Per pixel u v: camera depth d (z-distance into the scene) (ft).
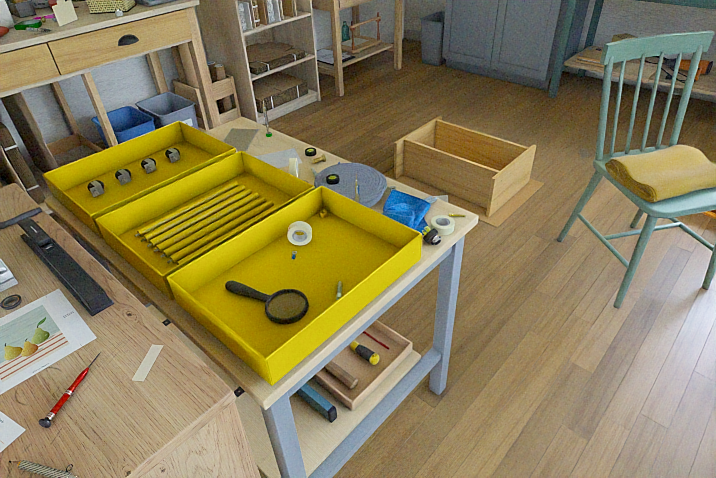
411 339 5.861
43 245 3.190
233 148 4.434
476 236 7.381
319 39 13.008
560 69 10.915
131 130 8.273
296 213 3.687
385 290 3.223
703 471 4.487
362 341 4.856
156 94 10.236
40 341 2.655
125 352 2.570
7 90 6.487
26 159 8.885
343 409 4.282
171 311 3.155
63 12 6.896
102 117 7.607
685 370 5.352
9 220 3.539
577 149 9.373
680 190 5.356
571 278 6.573
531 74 11.546
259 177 4.391
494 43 11.798
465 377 5.403
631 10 11.033
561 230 7.411
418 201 3.944
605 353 5.578
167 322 5.182
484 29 11.825
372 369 4.584
